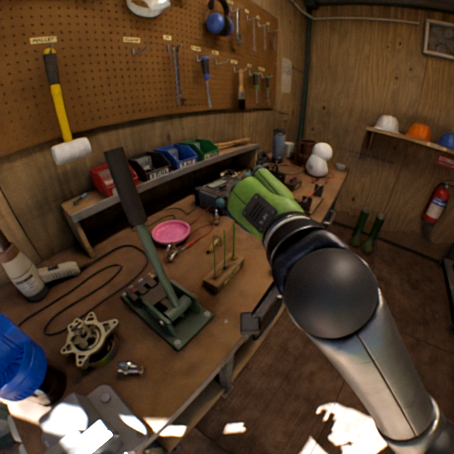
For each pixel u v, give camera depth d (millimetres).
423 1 636
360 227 1896
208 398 755
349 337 123
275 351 1110
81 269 519
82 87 454
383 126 1292
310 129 1912
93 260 544
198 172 1033
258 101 1175
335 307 111
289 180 979
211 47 733
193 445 674
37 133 413
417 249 1700
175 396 281
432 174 1335
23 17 237
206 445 676
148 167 733
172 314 354
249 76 1010
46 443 162
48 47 327
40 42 304
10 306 395
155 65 594
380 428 129
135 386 290
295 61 1398
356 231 1946
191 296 386
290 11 1063
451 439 89
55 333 353
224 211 315
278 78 1292
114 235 676
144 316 407
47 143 459
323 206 824
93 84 474
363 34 1119
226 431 737
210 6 570
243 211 245
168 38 572
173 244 557
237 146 1050
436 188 1296
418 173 1422
